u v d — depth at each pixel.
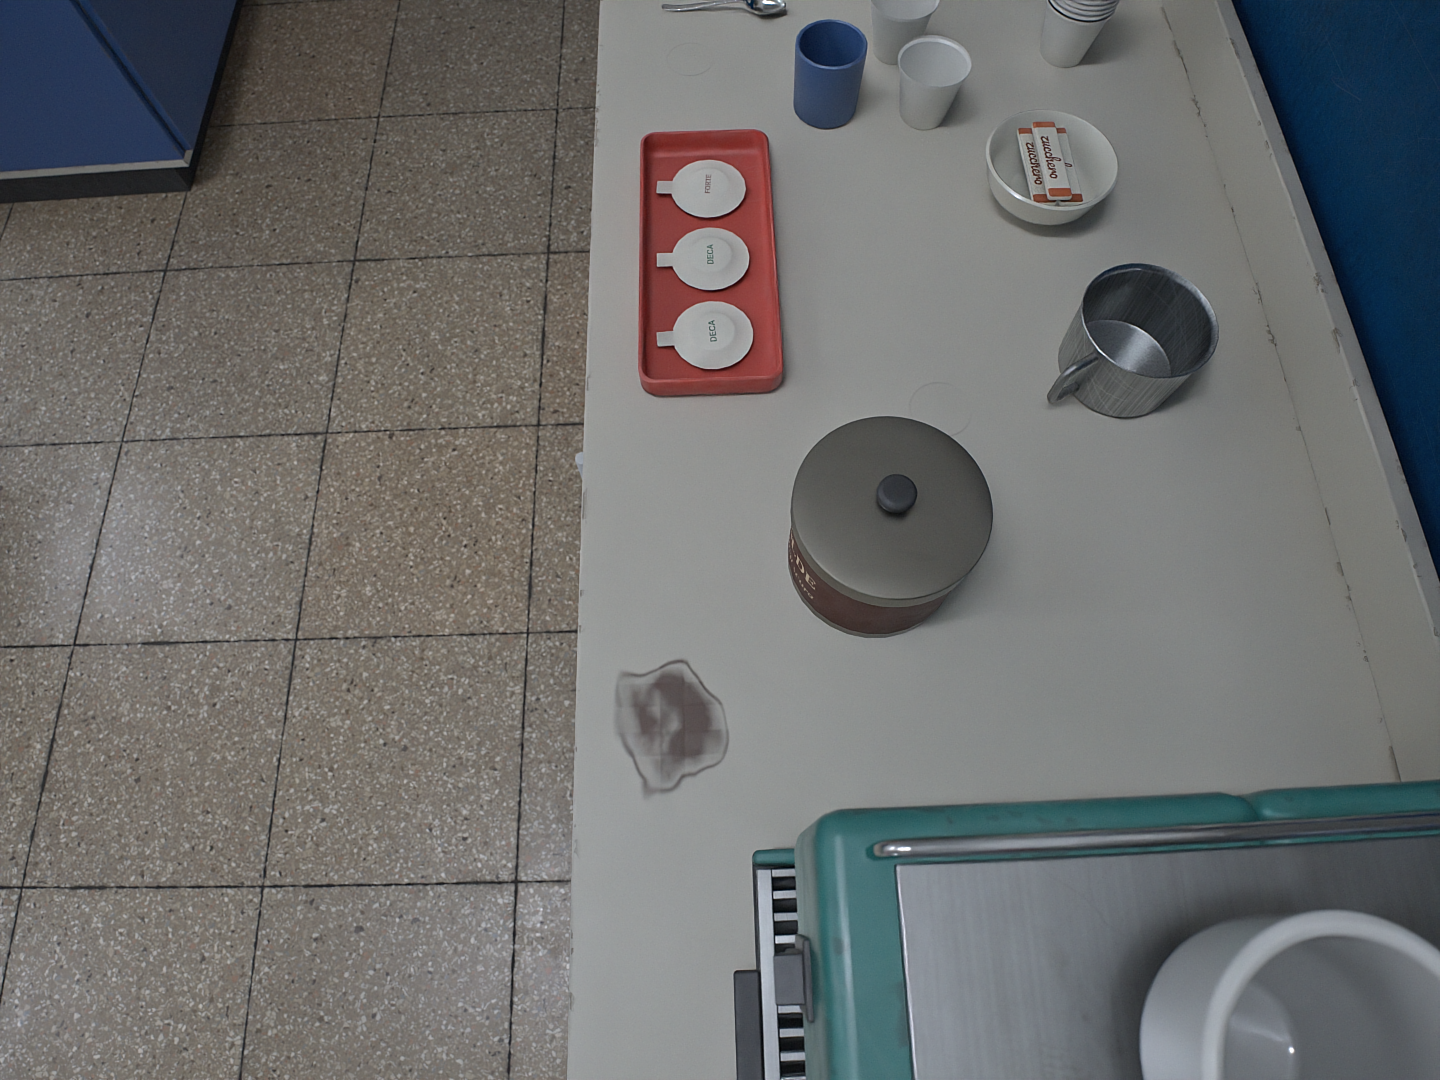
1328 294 0.578
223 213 1.827
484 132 1.900
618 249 0.667
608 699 0.543
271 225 1.813
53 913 1.329
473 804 1.390
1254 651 0.551
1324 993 0.192
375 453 1.617
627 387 0.623
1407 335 0.547
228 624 1.499
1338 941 0.174
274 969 1.302
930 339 0.636
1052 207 0.629
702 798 0.521
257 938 1.318
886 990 0.214
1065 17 0.686
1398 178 0.547
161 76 1.638
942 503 0.493
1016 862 0.222
